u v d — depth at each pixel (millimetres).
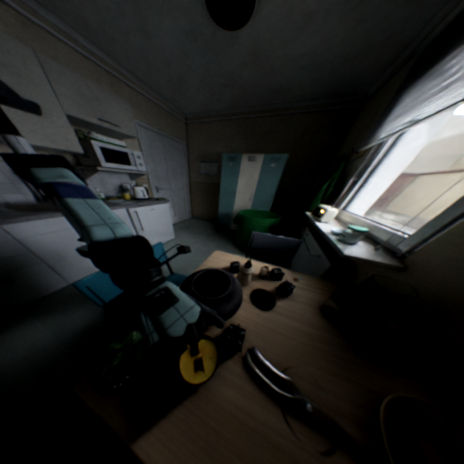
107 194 1545
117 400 240
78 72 1079
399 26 810
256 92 1489
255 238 997
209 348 273
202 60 1144
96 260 177
